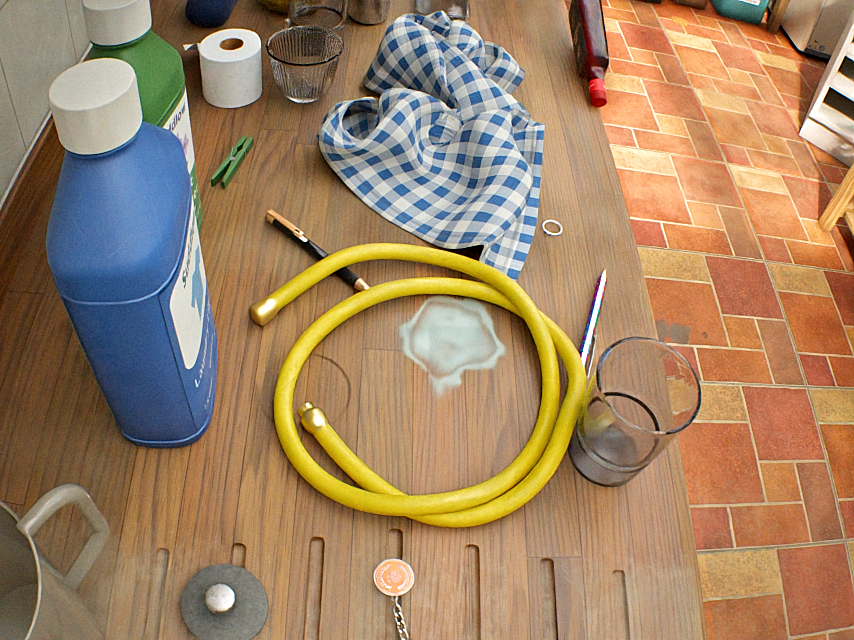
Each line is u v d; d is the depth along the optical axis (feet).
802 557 4.819
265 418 1.832
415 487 1.759
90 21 1.441
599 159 2.581
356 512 1.705
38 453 1.693
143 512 1.641
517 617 1.580
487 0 3.243
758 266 6.626
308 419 1.774
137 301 1.282
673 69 8.661
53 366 1.851
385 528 1.688
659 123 7.847
